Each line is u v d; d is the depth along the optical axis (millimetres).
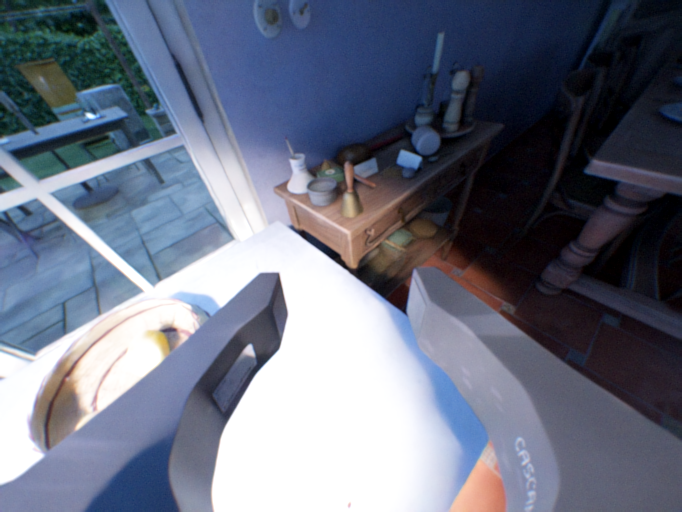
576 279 1110
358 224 607
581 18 2009
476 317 71
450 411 371
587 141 1454
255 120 674
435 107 1226
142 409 54
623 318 1134
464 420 361
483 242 1588
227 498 331
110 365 495
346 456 349
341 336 480
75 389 453
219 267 664
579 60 2623
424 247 1291
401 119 1094
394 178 744
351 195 602
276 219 902
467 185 1127
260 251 690
